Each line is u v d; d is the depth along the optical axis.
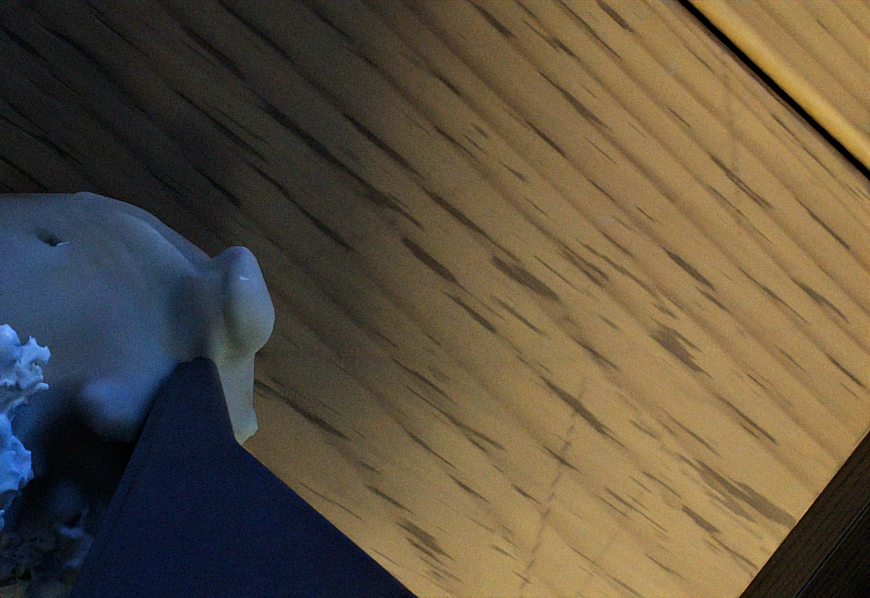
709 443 0.169
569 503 0.166
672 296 0.163
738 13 0.155
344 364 0.153
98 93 0.138
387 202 0.150
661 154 0.157
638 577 0.172
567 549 0.168
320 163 0.147
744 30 0.156
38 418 0.123
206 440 0.103
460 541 0.163
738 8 0.155
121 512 0.089
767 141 0.161
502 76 0.150
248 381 0.140
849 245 0.167
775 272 0.166
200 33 0.140
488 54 0.149
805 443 0.173
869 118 0.164
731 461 0.171
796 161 0.162
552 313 0.159
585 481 0.166
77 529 0.129
